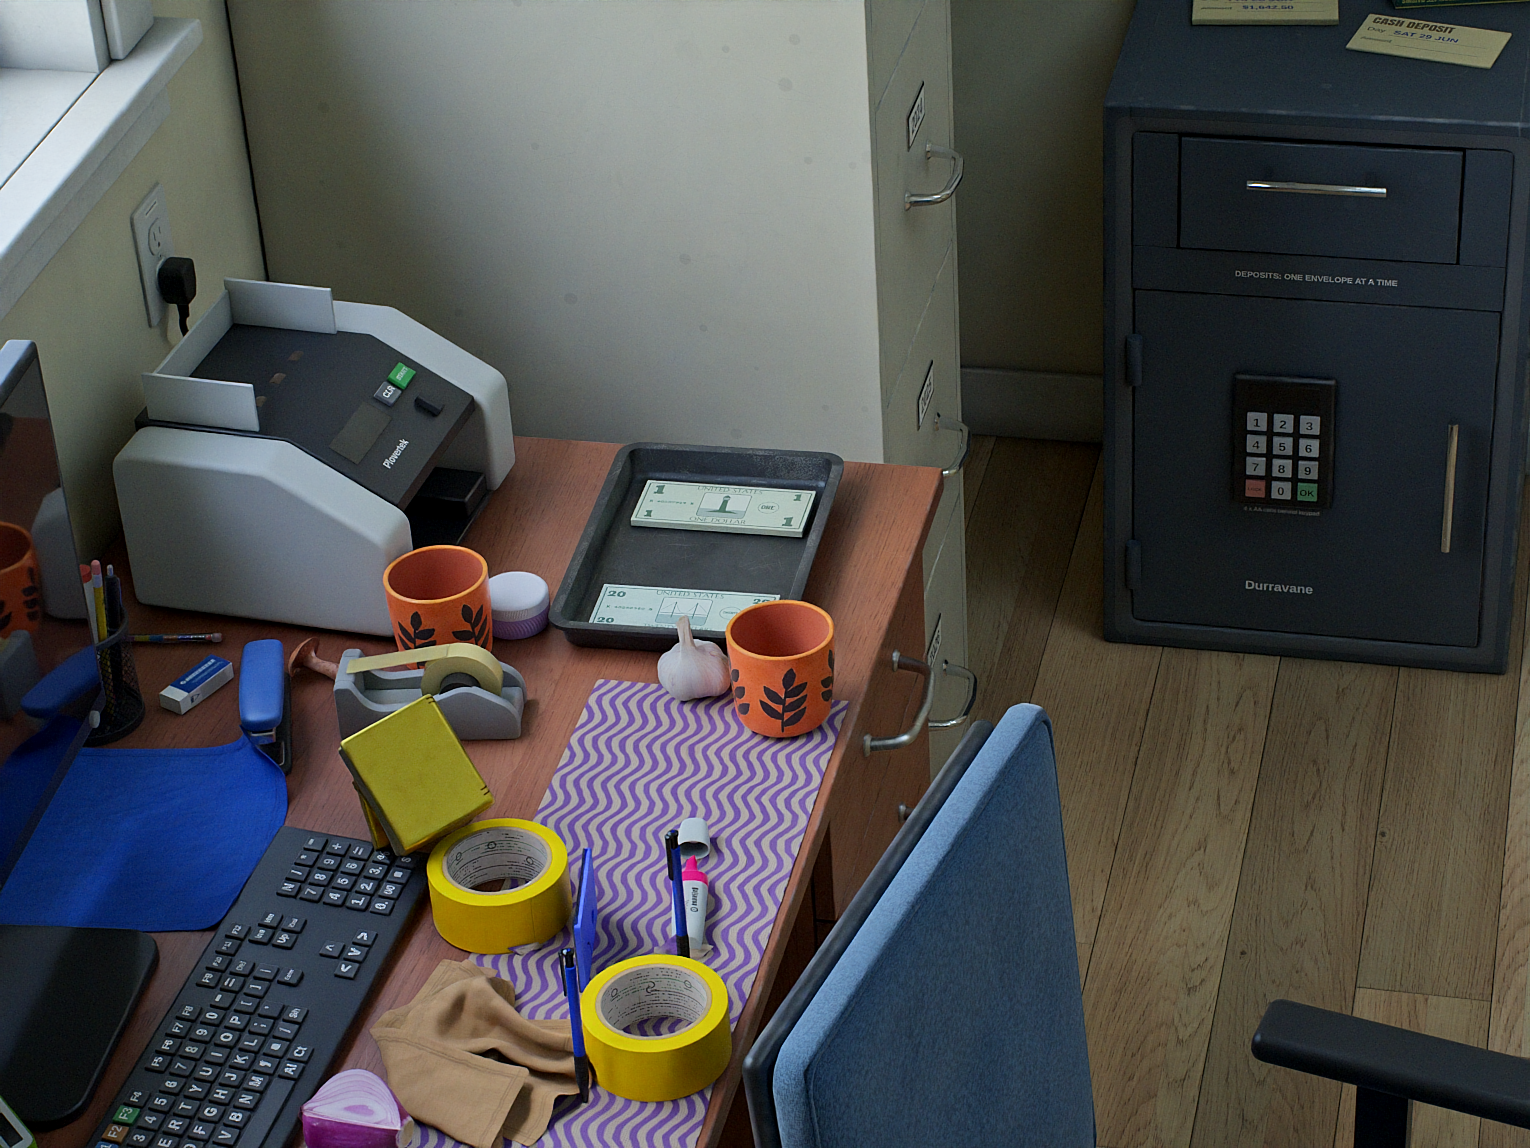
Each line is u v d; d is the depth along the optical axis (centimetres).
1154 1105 355.2
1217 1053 361.2
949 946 234.5
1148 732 407.9
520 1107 249.5
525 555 310.2
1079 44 431.1
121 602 307.3
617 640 296.1
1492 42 389.8
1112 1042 363.4
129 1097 249.6
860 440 343.3
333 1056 254.3
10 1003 260.8
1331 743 404.3
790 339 338.6
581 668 295.2
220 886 272.9
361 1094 244.6
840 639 296.8
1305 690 413.1
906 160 342.5
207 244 332.8
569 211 336.1
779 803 278.0
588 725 288.2
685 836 272.2
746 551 308.4
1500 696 410.1
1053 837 249.8
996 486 454.0
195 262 330.3
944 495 379.8
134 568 302.9
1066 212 444.5
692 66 324.4
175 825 279.8
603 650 297.3
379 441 301.8
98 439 311.6
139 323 318.5
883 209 333.1
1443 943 373.7
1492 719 406.5
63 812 281.9
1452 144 376.9
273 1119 248.1
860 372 338.9
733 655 281.8
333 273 346.2
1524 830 389.1
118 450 316.1
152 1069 252.2
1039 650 422.8
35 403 257.2
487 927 262.8
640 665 295.1
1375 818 392.2
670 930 265.5
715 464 317.9
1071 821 394.7
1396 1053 260.4
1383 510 404.6
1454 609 409.9
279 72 334.7
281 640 301.1
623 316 341.4
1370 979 369.5
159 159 319.9
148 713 293.1
